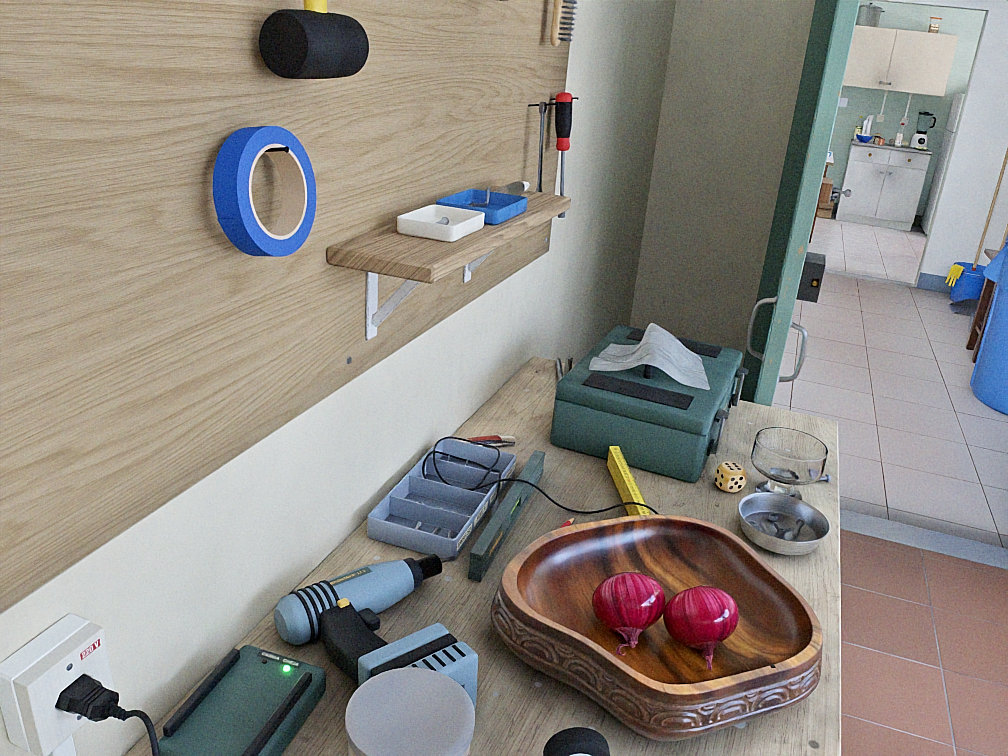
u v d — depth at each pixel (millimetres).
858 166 8367
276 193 757
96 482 617
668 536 1032
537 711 825
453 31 1034
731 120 2516
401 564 955
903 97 8360
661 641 906
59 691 592
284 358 830
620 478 1240
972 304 5747
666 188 2662
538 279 1687
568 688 858
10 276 508
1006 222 5788
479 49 1122
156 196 614
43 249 528
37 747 587
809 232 1522
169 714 779
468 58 1094
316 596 880
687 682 836
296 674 798
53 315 547
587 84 1726
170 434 687
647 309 2829
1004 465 3409
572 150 1724
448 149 1097
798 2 2334
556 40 1334
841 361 4472
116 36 545
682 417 1259
